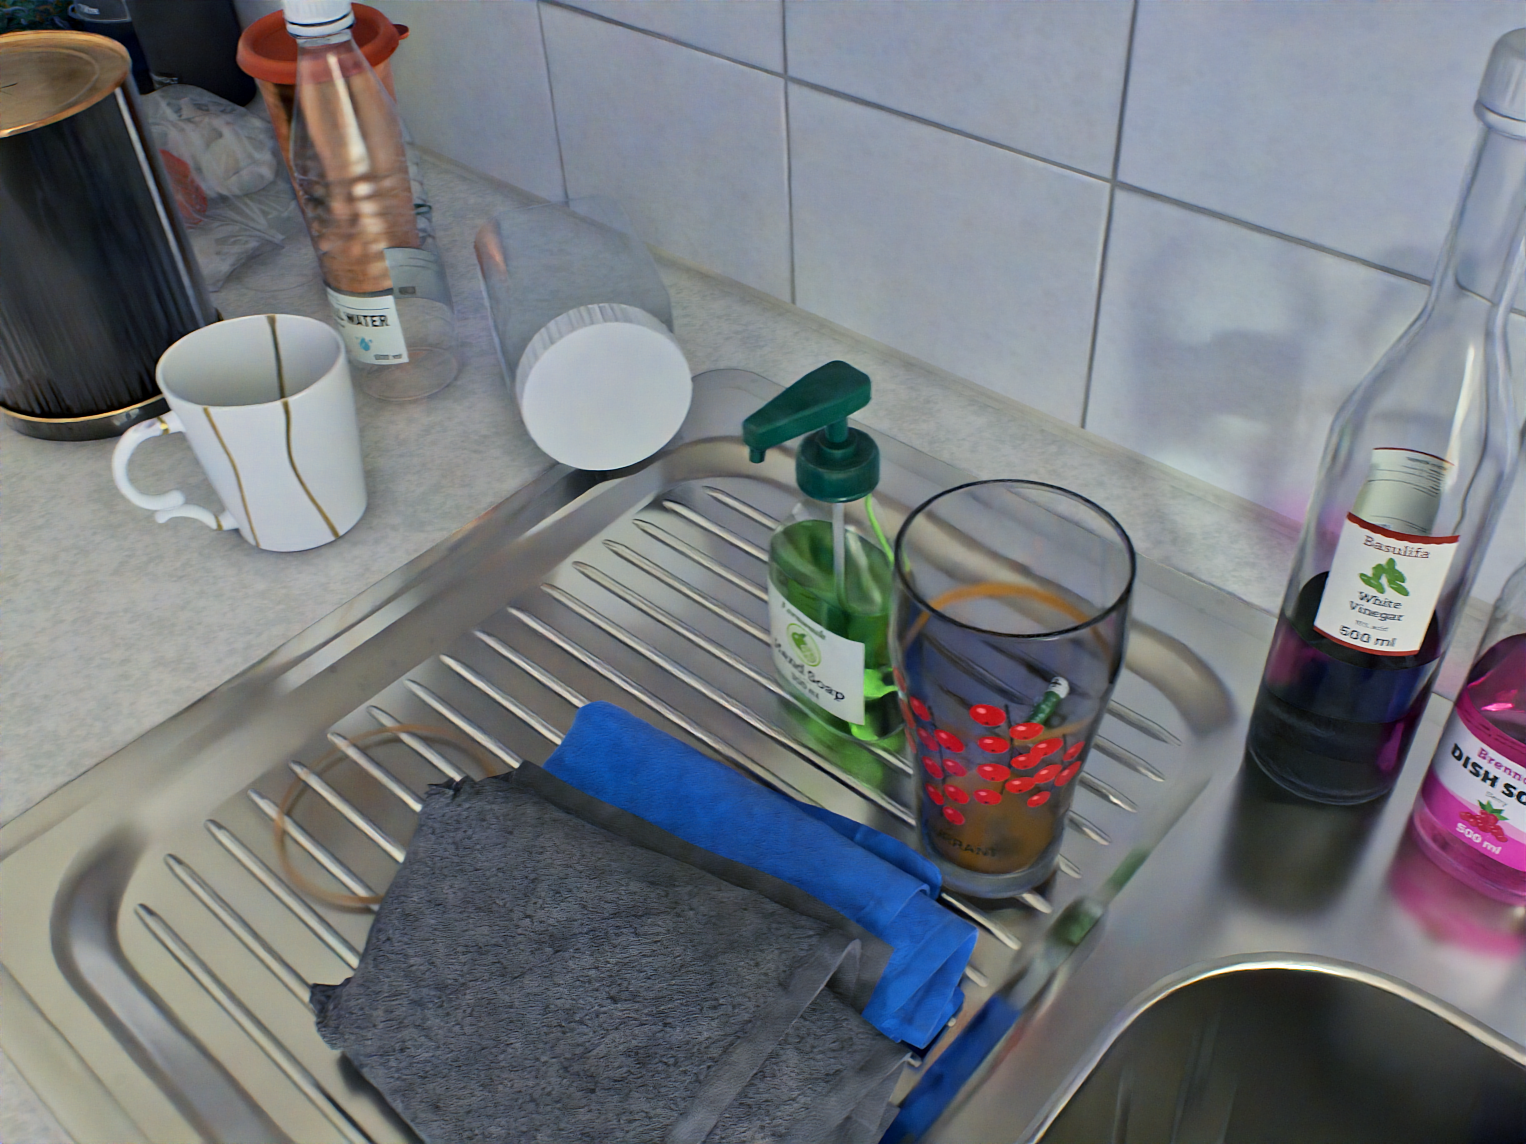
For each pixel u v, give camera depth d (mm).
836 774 618
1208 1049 558
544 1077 470
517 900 492
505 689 668
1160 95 635
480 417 817
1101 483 746
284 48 836
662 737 583
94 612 709
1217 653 647
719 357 851
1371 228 601
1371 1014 531
